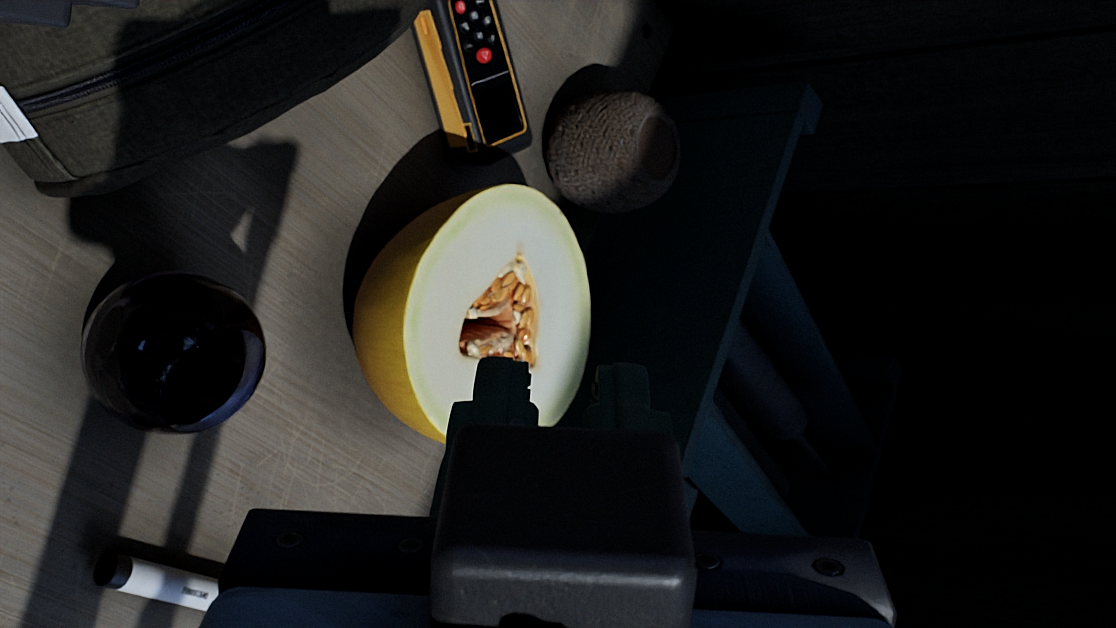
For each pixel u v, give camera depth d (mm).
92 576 581
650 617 152
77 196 573
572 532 155
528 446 174
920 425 1413
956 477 1345
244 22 491
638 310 875
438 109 749
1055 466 1294
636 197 811
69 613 573
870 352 1387
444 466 226
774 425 1111
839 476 1258
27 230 554
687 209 904
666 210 915
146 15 479
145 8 478
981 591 1265
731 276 847
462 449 173
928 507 1348
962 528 1316
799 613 178
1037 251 1102
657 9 938
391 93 726
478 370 265
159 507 609
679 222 901
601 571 150
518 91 770
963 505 1329
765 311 1035
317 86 526
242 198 645
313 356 683
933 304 1243
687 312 850
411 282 621
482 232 660
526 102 820
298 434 676
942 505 1341
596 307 898
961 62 905
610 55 892
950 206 1080
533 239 693
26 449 556
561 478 167
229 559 182
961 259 1146
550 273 705
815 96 920
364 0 520
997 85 916
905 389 1442
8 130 518
